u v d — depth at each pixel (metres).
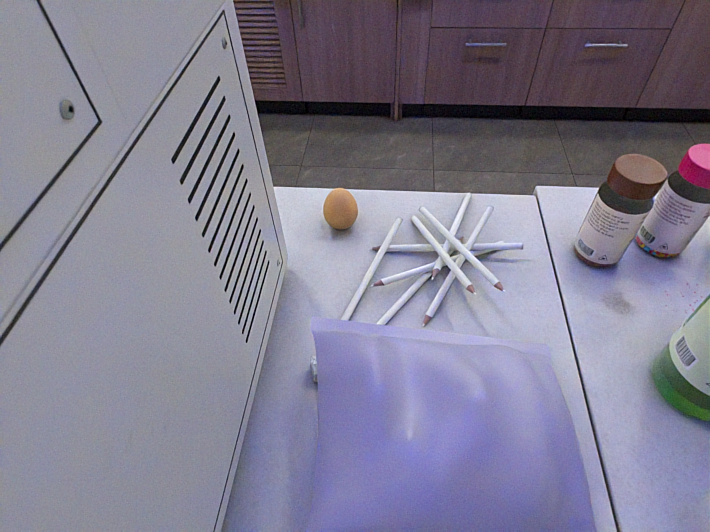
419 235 0.566
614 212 0.462
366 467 0.305
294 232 0.577
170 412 0.255
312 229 0.579
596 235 0.492
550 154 2.116
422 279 0.512
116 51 0.192
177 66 0.245
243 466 0.396
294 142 2.240
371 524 0.298
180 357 0.264
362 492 0.300
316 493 0.307
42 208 0.156
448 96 2.202
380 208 0.600
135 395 0.219
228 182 0.325
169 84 0.238
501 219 0.580
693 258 0.529
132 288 0.212
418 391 0.342
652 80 2.059
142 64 0.212
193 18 0.260
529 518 0.315
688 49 1.947
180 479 0.271
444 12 1.921
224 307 0.329
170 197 0.243
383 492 0.301
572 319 0.481
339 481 0.302
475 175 2.036
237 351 0.361
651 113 2.240
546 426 0.336
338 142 2.229
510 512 0.313
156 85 0.225
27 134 0.148
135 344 0.217
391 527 0.301
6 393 0.145
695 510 0.363
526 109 2.281
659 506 0.366
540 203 0.597
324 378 0.346
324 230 0.577
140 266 0.218
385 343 0.360
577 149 2.134
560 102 2.175
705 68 1.999
